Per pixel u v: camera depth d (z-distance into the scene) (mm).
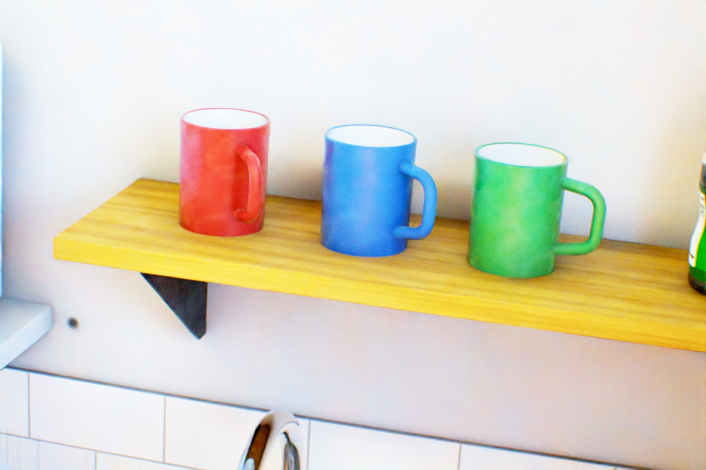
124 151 1624
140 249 1417
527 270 1407
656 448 1575
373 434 1635
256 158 1420
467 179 1547
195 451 1689
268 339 1642
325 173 1438
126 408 1695
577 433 1591
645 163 1502
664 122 1487
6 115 1645
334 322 1620
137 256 1417
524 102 1514
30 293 1694
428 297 1364
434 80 1529
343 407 1643
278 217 1528
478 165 1402
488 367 1594
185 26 1573
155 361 1680
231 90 1579
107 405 1699
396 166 1417
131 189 1584
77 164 1640
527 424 1601
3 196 1671
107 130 1622
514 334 1578
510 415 1602
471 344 1592
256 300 1633
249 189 1420
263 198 1481
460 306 1359
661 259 1479
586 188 1394
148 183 1606
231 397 1670
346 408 1642
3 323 1630
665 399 1559
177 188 1596
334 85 1553
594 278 1418
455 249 1470
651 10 1462
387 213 1428
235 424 1669
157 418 1689
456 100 1529
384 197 1421
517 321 1351
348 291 1379
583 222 1532
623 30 1473
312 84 1558
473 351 1593
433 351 1603
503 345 1584
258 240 1460
